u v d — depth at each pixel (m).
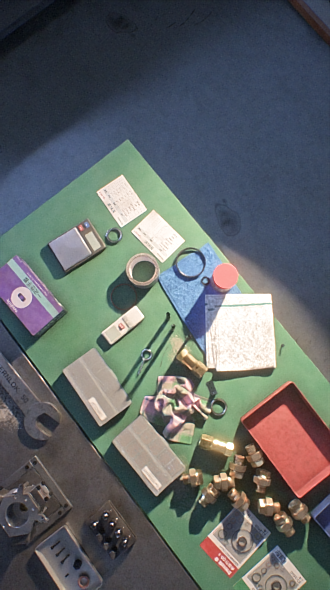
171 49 2.360
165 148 2.289
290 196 2.251
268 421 1.310
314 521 1.276
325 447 1.300
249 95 2.324
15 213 2.250
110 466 1.299
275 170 2.270
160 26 2.378
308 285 2.192
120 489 1.290
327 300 2.182
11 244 1.387
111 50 2.362
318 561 1.262
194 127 2.303
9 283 1.305
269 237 2.225
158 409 1.292
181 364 1.335
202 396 1.323
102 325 1.352
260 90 2.327
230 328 1.330
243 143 2.290
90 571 1.261
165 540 1.272
